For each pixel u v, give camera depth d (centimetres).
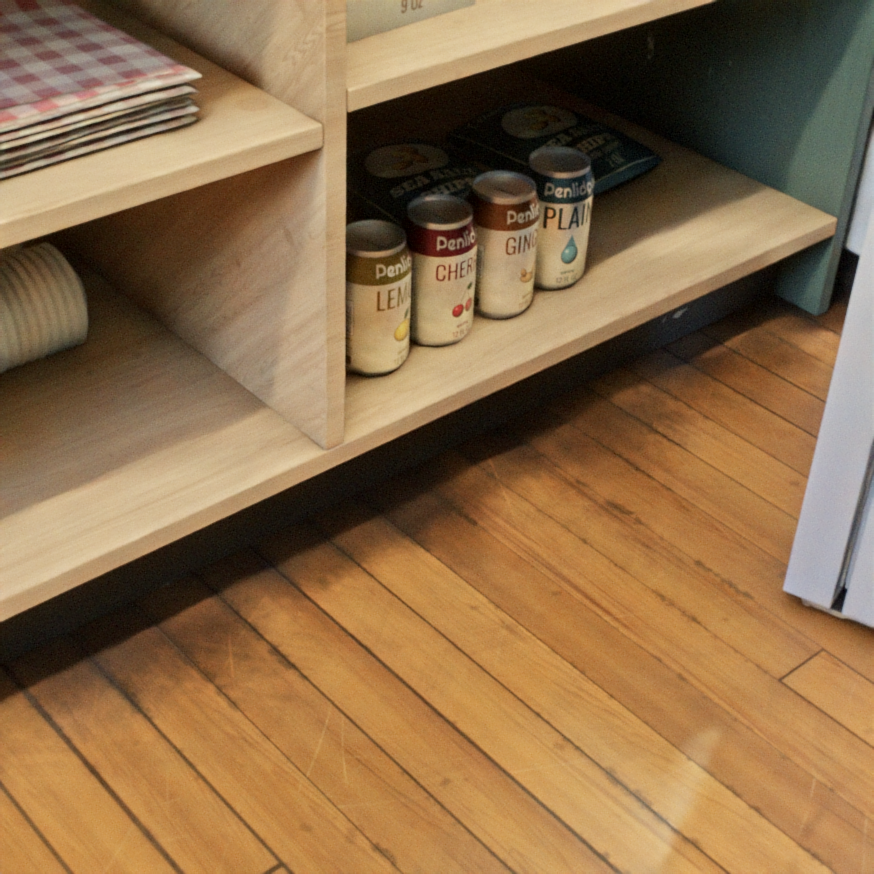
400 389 126.0
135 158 96.6
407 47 108.6
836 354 155.8
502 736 110.9
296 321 114.6
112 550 108.0
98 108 95.6
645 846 103.2
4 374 125.3
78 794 104.8
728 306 160.3
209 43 109.7
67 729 109.6
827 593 120.7
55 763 107.0
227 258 119.3
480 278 133.0
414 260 126.5
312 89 101.8
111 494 113.0
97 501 112.2
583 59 174.5
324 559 126.2
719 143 163.4
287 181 108.4
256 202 112.7
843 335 108.5
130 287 134.8
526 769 108.4
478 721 112.0
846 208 154.9
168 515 111.3
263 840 102.3
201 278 123.8
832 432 113.0
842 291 166.5
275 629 119.1
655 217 153.2
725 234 150.8
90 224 136.5
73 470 115.2
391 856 101.6
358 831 103.2
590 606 122.8
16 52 100.4
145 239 129.1
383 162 151.3
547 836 103.6
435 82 107.3
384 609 121.5
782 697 115.3
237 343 123.1
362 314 122.9
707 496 135.4
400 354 126.7
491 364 129.7
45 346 123.7
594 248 147.3
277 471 116.1
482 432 141.5
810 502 117.3
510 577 125.3
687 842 103.7
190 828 102.8
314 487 129.0
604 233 149.9
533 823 104.4
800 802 107.0
